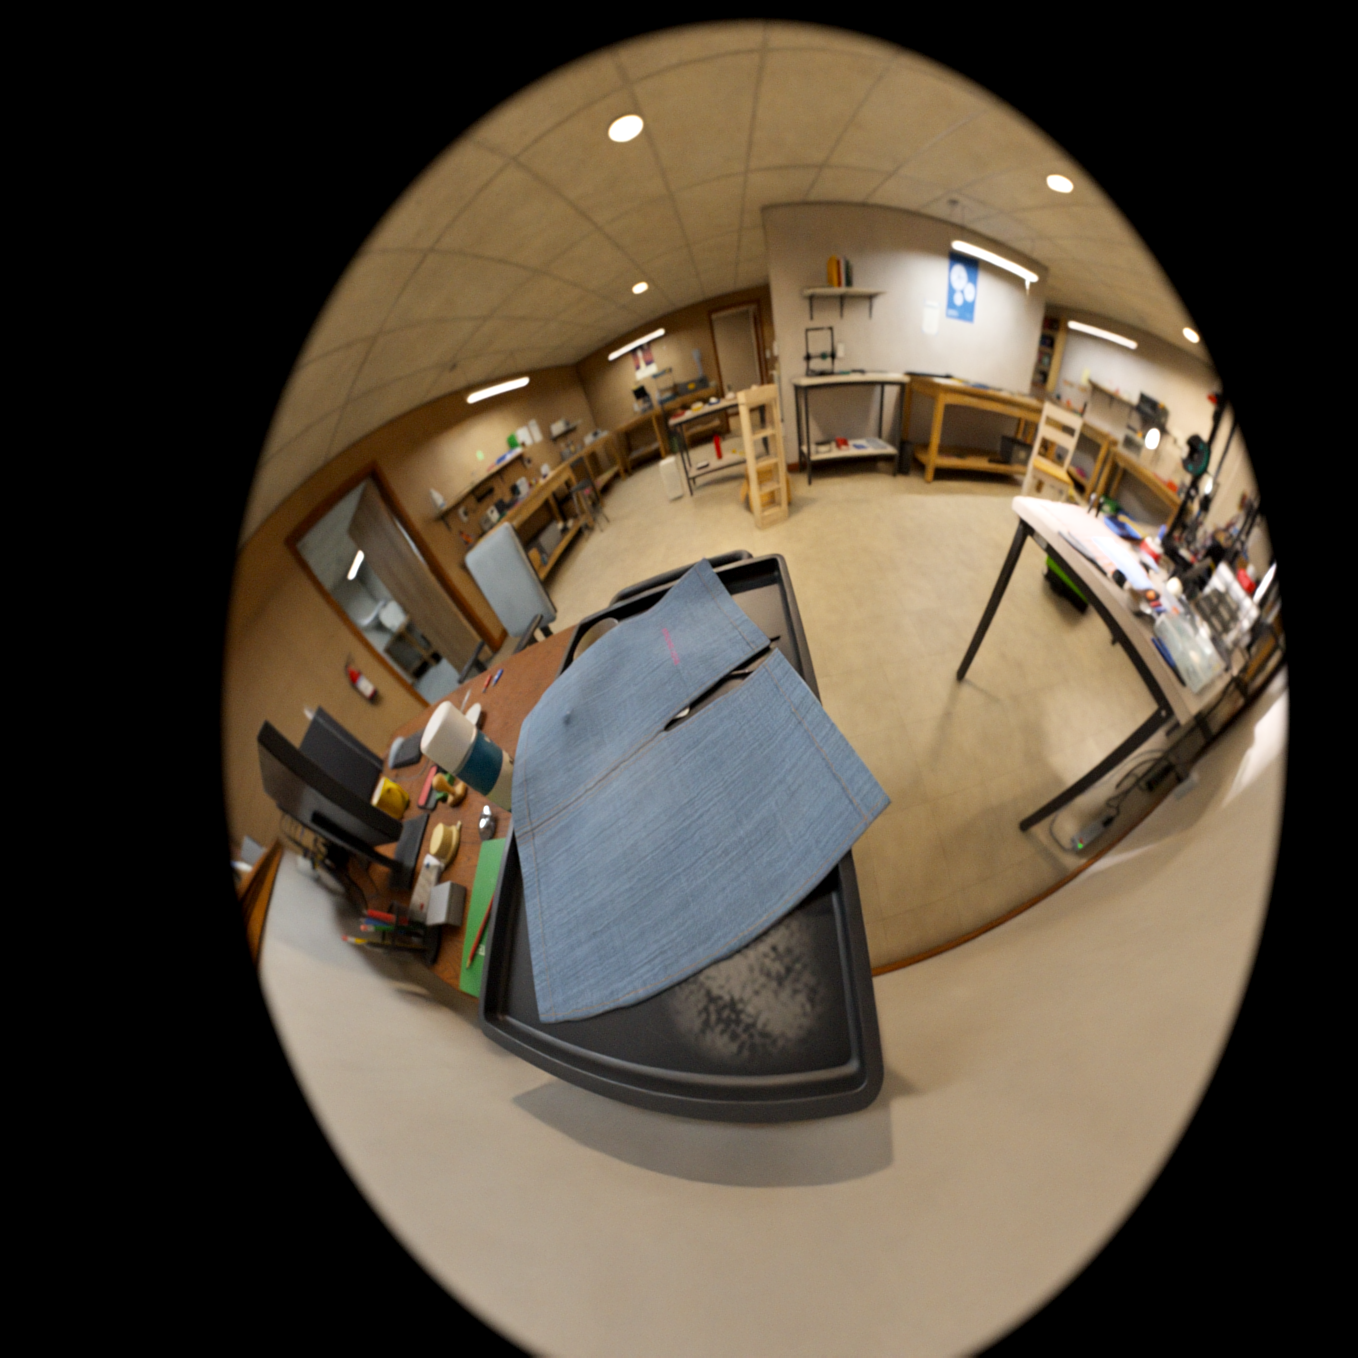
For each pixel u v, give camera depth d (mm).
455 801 410
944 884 796
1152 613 284
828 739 223
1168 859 180
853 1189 94
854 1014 147
